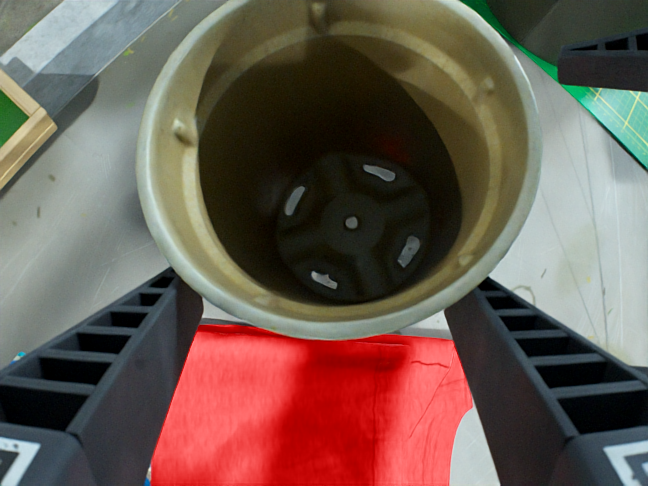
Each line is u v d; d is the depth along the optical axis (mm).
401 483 407
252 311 103
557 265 490
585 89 548
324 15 134
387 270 187
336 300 185
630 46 128
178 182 127
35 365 76
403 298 118
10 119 335
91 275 402
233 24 128
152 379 90
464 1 540
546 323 94
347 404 411
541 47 519
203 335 393
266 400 401
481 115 130
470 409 440
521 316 97
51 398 68
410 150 182
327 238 190
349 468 402
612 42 131
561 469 60
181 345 110
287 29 138
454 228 151
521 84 111
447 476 420
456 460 427
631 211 527
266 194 184
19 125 336
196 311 124
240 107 148
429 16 126
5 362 371
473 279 101
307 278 189
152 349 90
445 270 120
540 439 68
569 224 504
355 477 401
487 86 122
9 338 376
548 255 491
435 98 147
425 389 431
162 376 96
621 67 133
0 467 51
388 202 191
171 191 122
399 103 163
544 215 500
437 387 434
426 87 147
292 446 400
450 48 129
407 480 409
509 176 116
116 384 73
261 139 166
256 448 394
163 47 459
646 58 125
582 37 469
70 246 404
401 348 417
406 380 426
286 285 159
